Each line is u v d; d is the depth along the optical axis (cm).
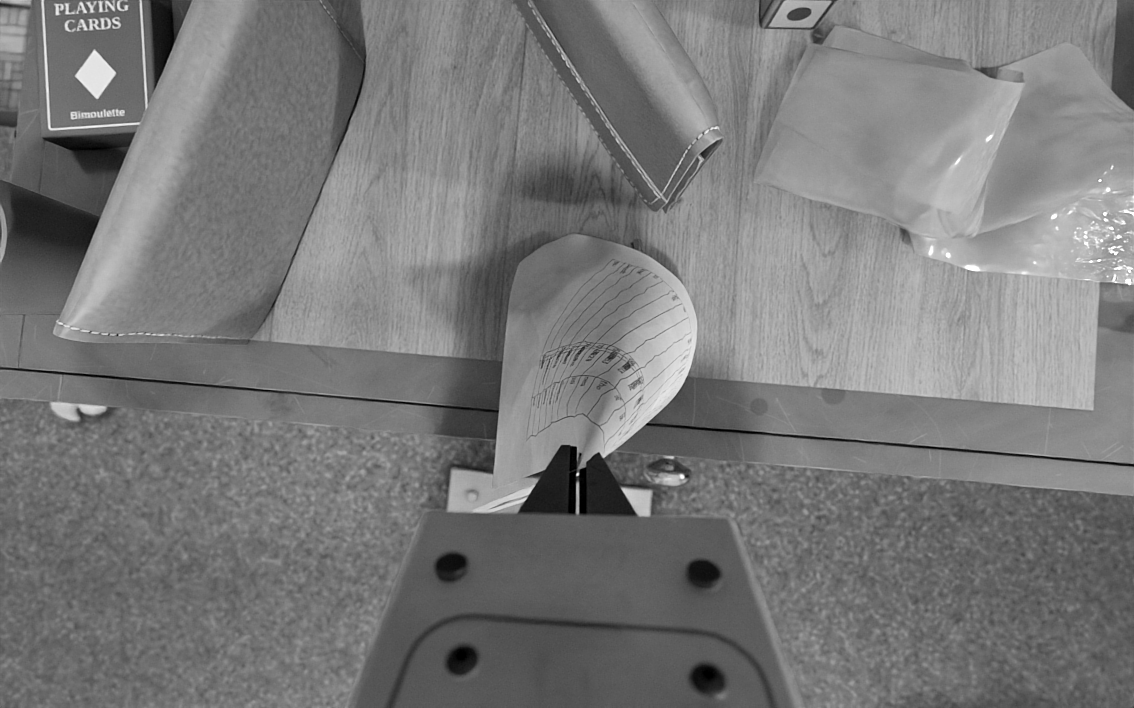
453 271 33.6
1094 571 114.3
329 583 117.2
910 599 114.8
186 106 22.3
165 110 22.0
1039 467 32.8
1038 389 32.6
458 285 33.5
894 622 114.7
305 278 33.7
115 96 32.5
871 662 114.4
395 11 34.3
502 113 33.9
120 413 119.5
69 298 21.9
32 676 117.7
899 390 32.8
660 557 10.6
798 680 114.6
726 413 33.0
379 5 34.3
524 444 24.3
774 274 33.2
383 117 34.0
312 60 27.9
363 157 33.9
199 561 118.0
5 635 118.2
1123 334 32.7
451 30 34.1
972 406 32.7
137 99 32.5
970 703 113.8
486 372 33.4
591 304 26.2
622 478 116.9
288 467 118.4
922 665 114.2
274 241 30.6
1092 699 113.3
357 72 32.8
